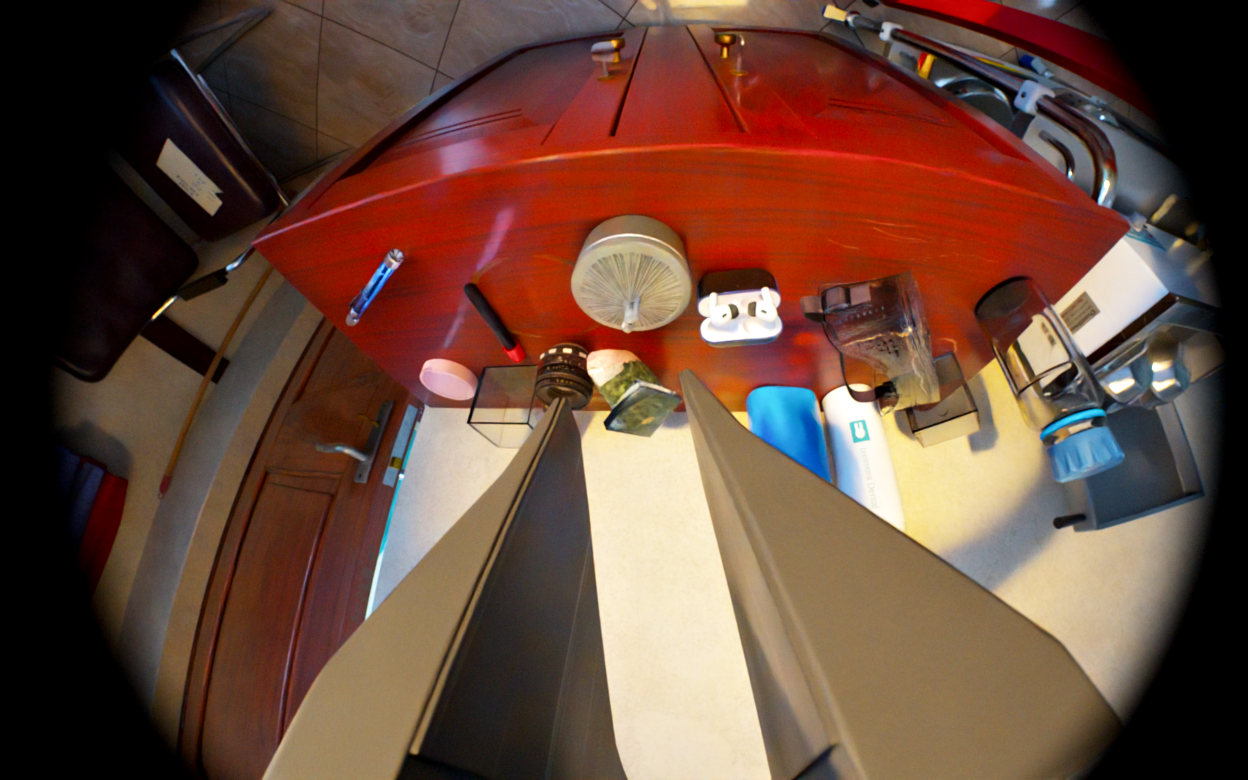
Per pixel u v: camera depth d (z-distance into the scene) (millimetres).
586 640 59
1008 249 188
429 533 428
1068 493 308
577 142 188
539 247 242
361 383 675
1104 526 253
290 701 317
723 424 55
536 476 56
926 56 421
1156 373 266
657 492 438
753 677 52
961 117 257
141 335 532
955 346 300
